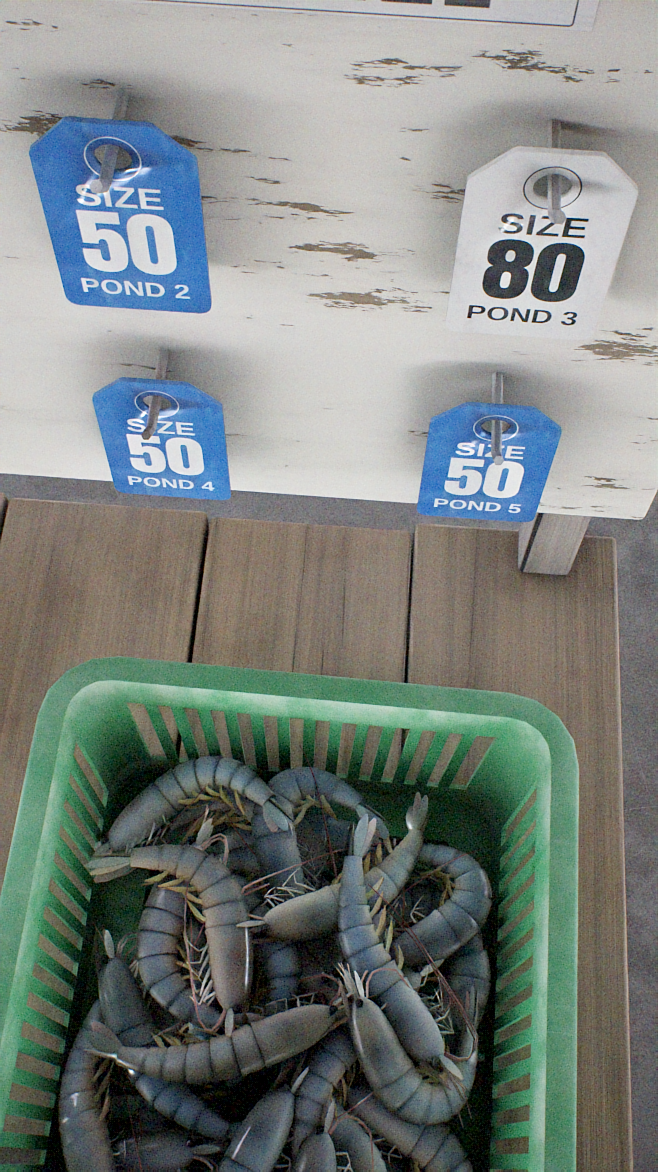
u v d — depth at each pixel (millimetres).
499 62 408
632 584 1670
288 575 752
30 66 424
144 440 576
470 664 728
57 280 521
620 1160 615
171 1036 595
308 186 463
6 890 580
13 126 448
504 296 470
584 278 458
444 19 394
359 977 602
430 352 544
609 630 738
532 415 535
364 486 645
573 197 423
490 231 440
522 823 636
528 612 742
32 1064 632
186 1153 585
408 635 744
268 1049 575
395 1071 585
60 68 424
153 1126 602
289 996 603
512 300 471
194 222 448
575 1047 553
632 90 414
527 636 736
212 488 609
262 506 1717
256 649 731
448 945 625
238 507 1716
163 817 657
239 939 602
